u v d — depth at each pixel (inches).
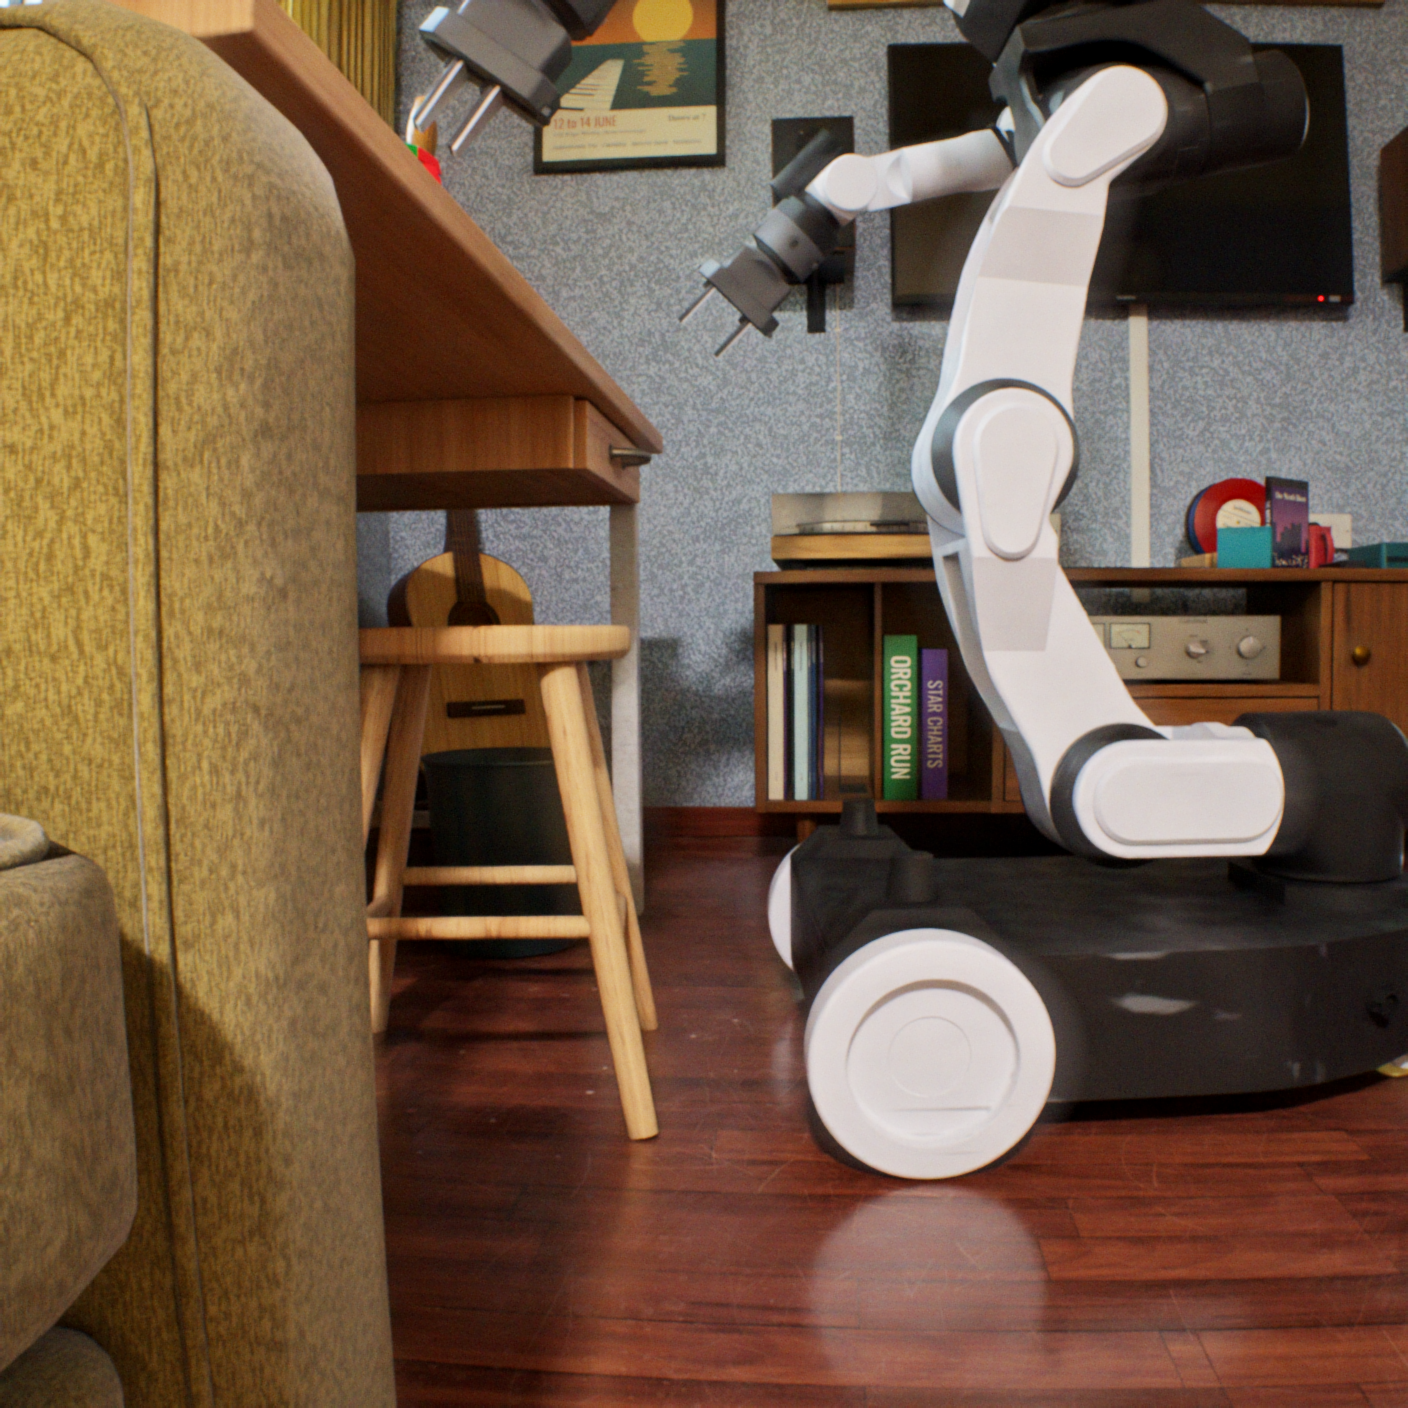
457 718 93.40
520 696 97.22
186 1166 10.42
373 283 37.34
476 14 35.60
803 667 87.61
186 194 10.13
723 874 89.46
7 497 9.61
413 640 41.64
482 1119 43.87
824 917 44.37
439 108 36.91
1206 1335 28.84
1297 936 41.93
